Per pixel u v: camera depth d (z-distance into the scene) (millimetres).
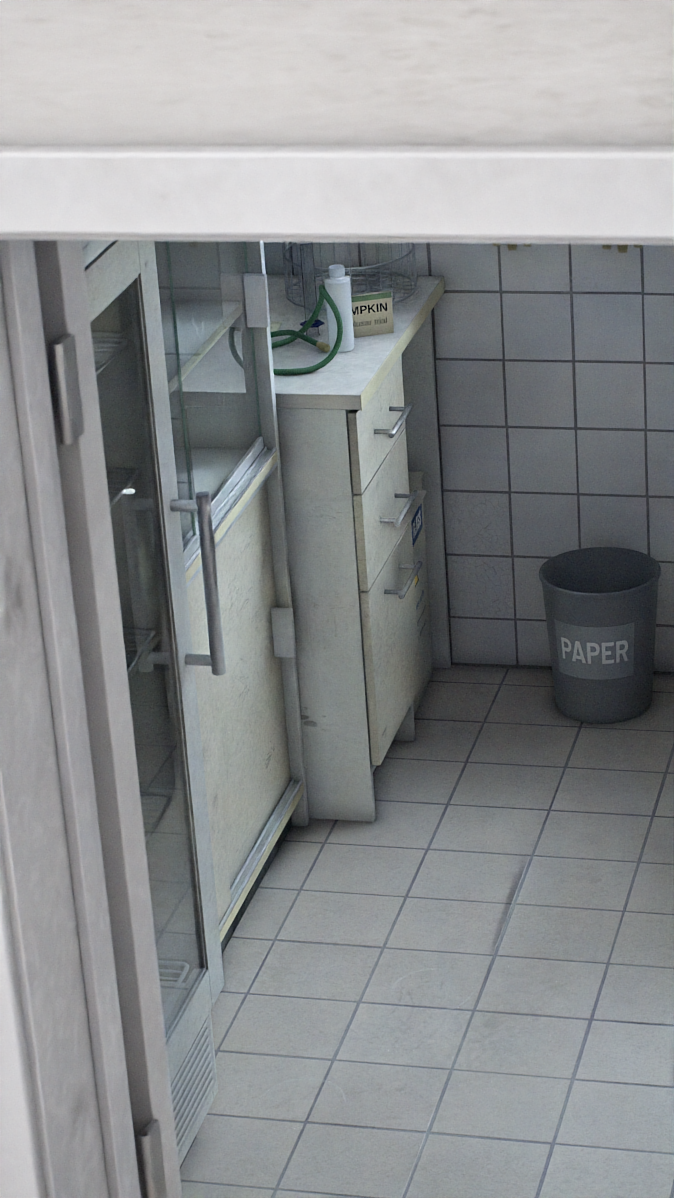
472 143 1990
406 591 5486
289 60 1997
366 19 1972
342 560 5348
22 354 2266
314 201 2009
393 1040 4825
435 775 5733
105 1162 2577
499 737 5875
